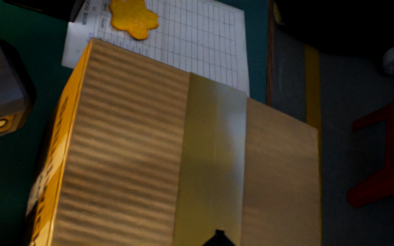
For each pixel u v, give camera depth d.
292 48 1.862
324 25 1.791
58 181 0.317
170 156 0.357
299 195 0.400
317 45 1.938
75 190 0.315
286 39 1.867
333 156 1.731
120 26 0.559
